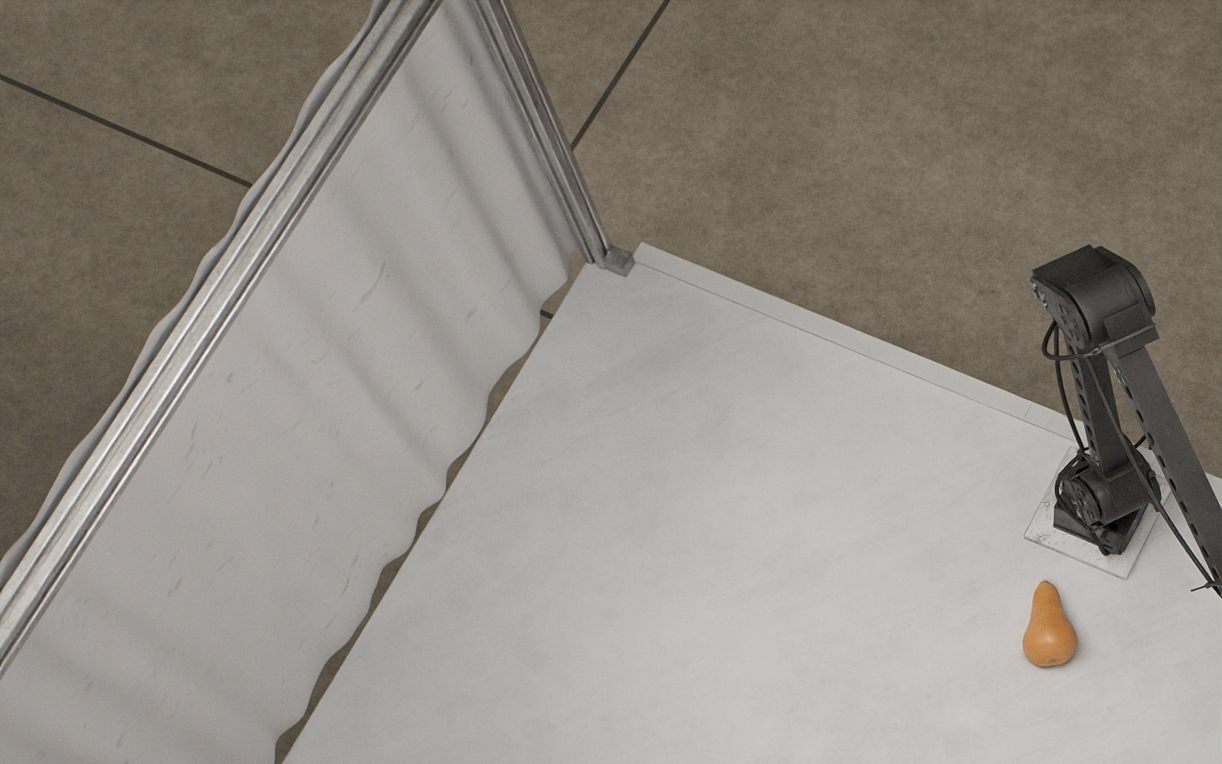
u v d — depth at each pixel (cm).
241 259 191.0
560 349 263.5
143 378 187.1
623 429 260.6
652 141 357.7
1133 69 362.0
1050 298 206.9
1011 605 254.9
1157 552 256.8
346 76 195.3
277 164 193.6
